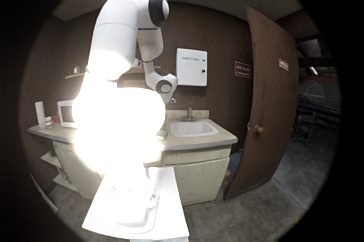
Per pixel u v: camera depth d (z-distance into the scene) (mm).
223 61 1065
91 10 620
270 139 717
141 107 174
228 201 817
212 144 610
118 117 167
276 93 626
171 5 825
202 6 872
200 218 656
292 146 1621
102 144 500
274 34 518
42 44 351
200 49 1000
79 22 636
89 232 268
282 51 559
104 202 212
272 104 639
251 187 861
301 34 436
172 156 625
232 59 1076
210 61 1044
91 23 695
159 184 355
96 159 528
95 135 572
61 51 668
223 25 966
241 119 1265
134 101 174
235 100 1190
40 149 452
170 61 983
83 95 151
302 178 682
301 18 333
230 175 1024
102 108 164
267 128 680
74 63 771
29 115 348
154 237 139
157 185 349
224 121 1222
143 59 449
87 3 477
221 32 985
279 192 689
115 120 167
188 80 925
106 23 122
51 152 588
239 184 791
